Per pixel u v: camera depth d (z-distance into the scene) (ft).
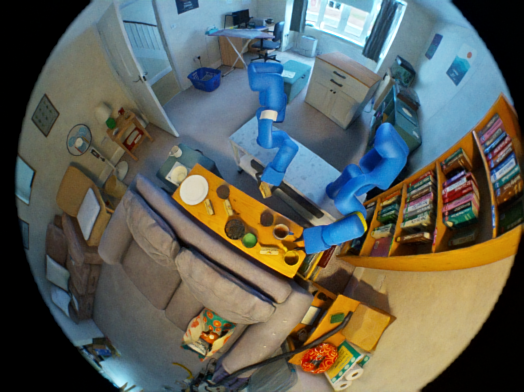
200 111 6.768
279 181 2.548
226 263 2.428
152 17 4.985
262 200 5.266
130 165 5.544
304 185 3.404
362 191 2.328
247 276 2.369
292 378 1.414
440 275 1.330
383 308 2.214
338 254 4.651
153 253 2.322
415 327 1.058
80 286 1.878
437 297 1.084
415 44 3.816
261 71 2.001
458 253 0.802
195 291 2.212
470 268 0.687
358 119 7.069
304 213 4.428
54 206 1.969
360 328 1.846
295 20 7.113
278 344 2.096
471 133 0.956
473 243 0.833
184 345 1.822
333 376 1.226
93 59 1.705
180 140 6.086
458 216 1.108
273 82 1.863
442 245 1.298
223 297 1.986
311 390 0.953
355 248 4.281
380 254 2.939
